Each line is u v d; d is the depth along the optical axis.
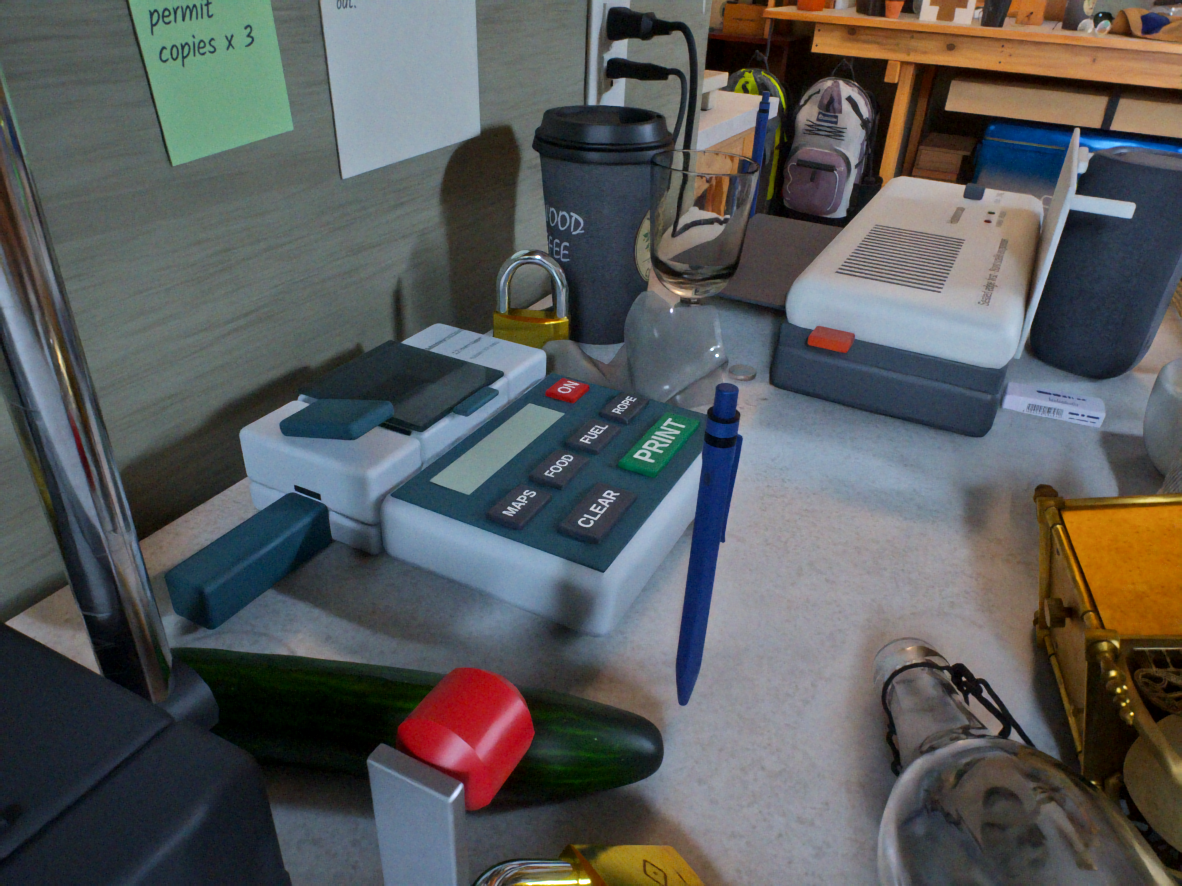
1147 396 0.598
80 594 0.194
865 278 0.536
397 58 0.495
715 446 0.265
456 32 0.537
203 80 0.387
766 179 2.872
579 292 0.605
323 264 0.488
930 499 0.470
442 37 0.526
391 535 0.384
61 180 0.343
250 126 0.416
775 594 0.394
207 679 0.288
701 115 1.505
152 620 0.207
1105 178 0.556
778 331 0.667
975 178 2.775
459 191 0.587
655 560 0.383
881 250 0.588
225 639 0.352
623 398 0.465
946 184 0.772
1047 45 2.465
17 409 0.169
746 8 3.260
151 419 0.412
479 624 0.367
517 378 0.472
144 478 0.418
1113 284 0.572
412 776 0.160
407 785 0.160
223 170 0.411
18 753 0.174
